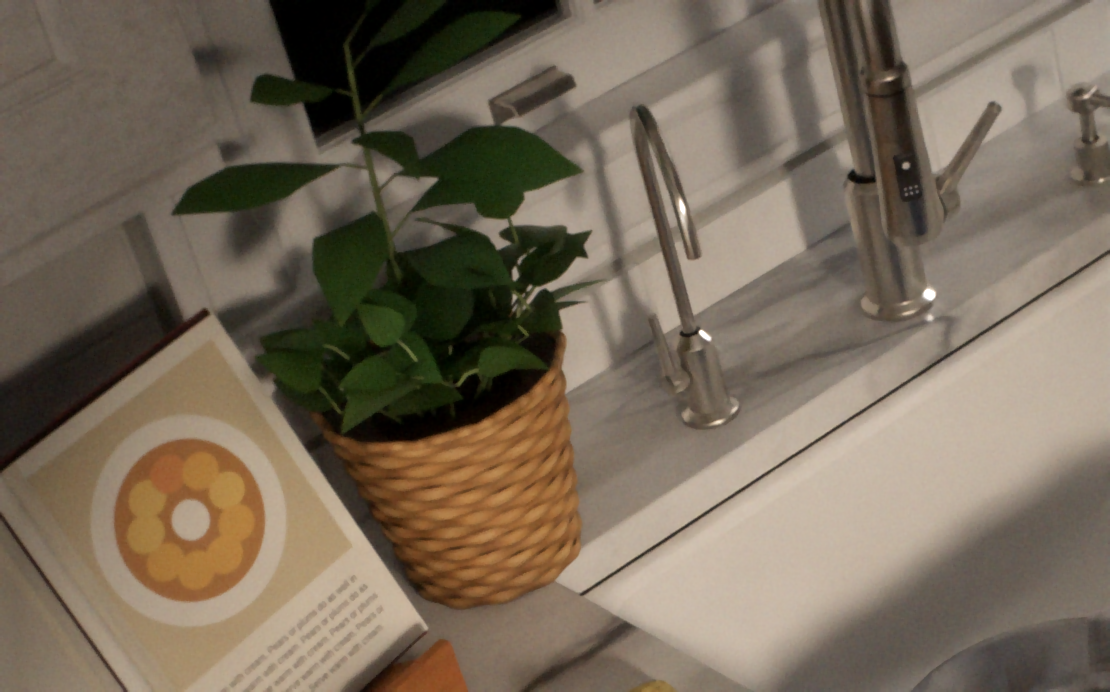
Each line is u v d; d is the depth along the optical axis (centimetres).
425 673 151.9
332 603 154.2
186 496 148.4
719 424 179.4
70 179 120.9
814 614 184.3
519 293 155.4
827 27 174.9
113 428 145.7
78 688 142.4
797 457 180.1
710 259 192.9
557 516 165.7
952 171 184.0
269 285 166.9
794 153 194.5
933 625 193.2
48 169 119.8
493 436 157.7
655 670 156.9
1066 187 198.8
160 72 122.1
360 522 179.2
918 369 185.7
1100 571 198.7
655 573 173.0
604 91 185.4
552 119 183.2
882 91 154.2
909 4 196.0
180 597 147.1
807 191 197.1
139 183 125.8
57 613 142.6
